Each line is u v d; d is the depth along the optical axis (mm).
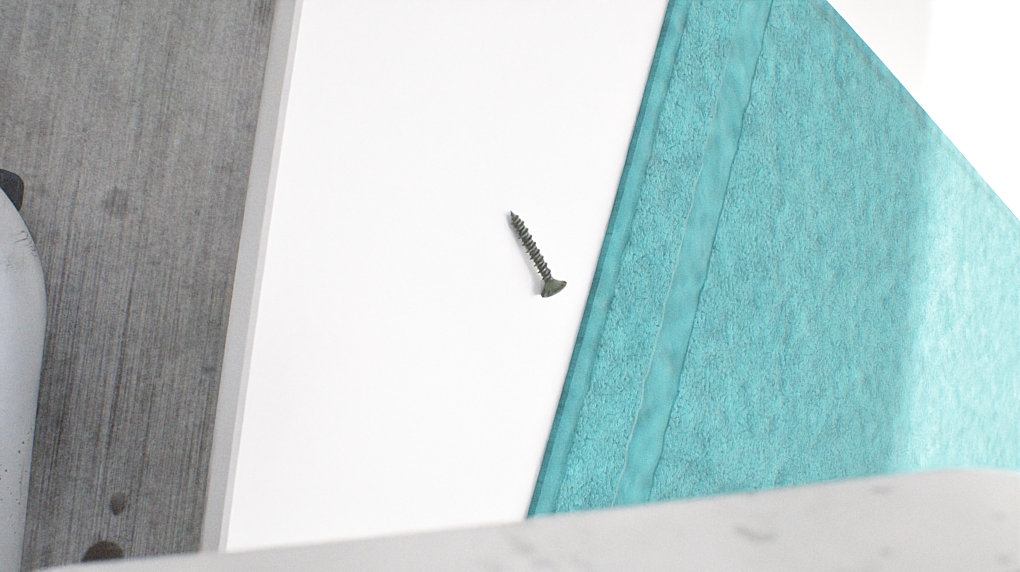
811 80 334
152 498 813
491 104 226
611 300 259
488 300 230
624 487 268
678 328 283
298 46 187
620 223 260
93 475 774
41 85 726
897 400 409
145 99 788
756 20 305
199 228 831
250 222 195
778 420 331
